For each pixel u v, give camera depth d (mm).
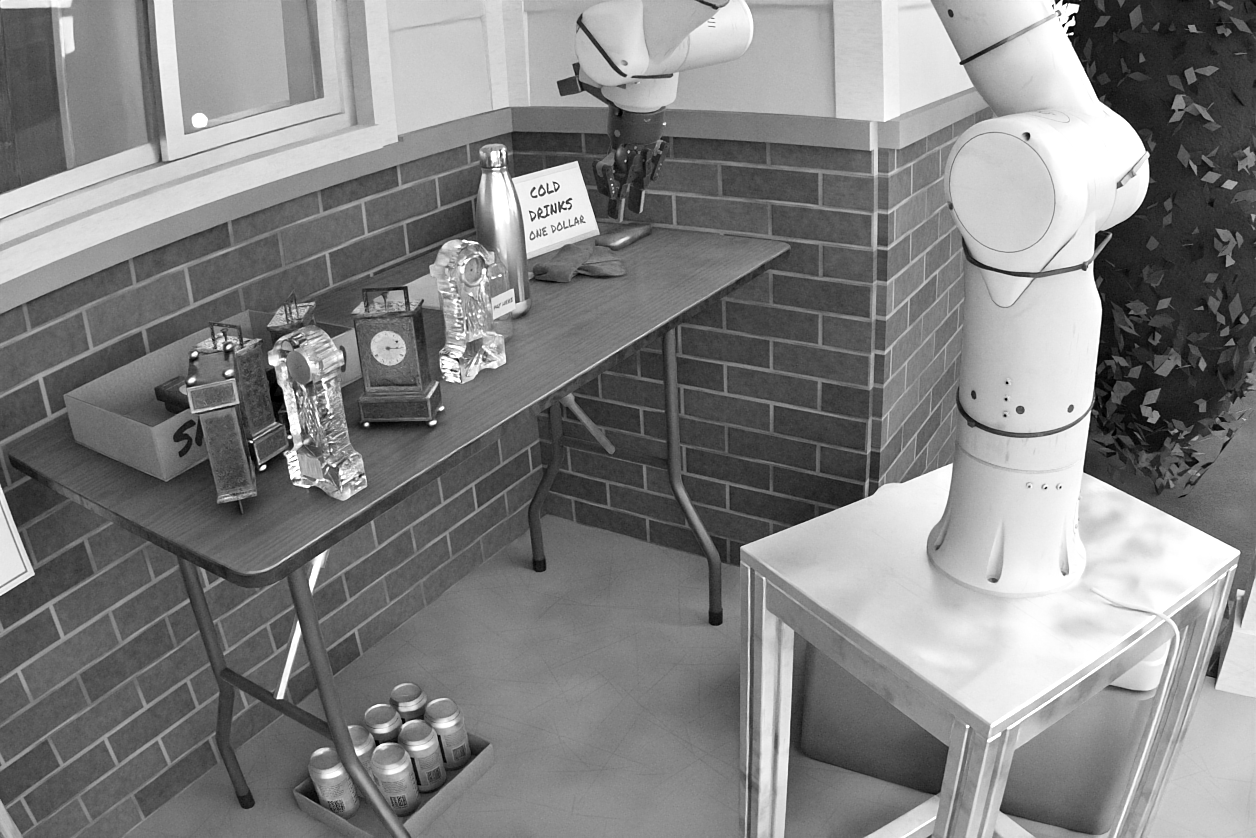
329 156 1681
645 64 1108
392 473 1106
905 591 926
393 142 1823
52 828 1380
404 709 1691
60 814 1395
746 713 1093
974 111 2141
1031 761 1454
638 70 1109
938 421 2345
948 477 1115
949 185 809
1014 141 748
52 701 1376
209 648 1406
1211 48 1777
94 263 1324
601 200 2066
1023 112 839
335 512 1032
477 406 1256
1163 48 1816
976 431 885
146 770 1559
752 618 1039
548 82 2027
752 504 2167
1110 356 2229
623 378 2216
